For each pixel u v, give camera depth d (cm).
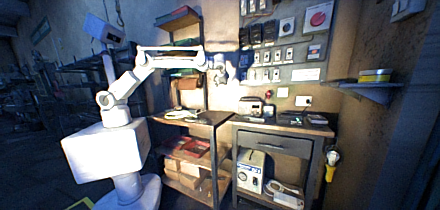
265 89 101.2
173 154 109.7
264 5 84.9
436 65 36.4
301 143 71.1
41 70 257.4
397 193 46.6
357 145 61.9
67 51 274.2
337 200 76.0
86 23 75.0
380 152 48.2
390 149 44.8
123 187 85.6
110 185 139.6
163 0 127.1
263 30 90.7
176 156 106.4
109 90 74.2
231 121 87.8
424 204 42.5
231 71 111.0
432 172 39.4
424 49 36.7
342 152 71.2
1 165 185.6
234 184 103.6
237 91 112.7
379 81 44.4
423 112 39.5
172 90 150.9
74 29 234.2
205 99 124.8
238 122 85.3
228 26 103.3
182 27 117.0
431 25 35.3
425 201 42.3
